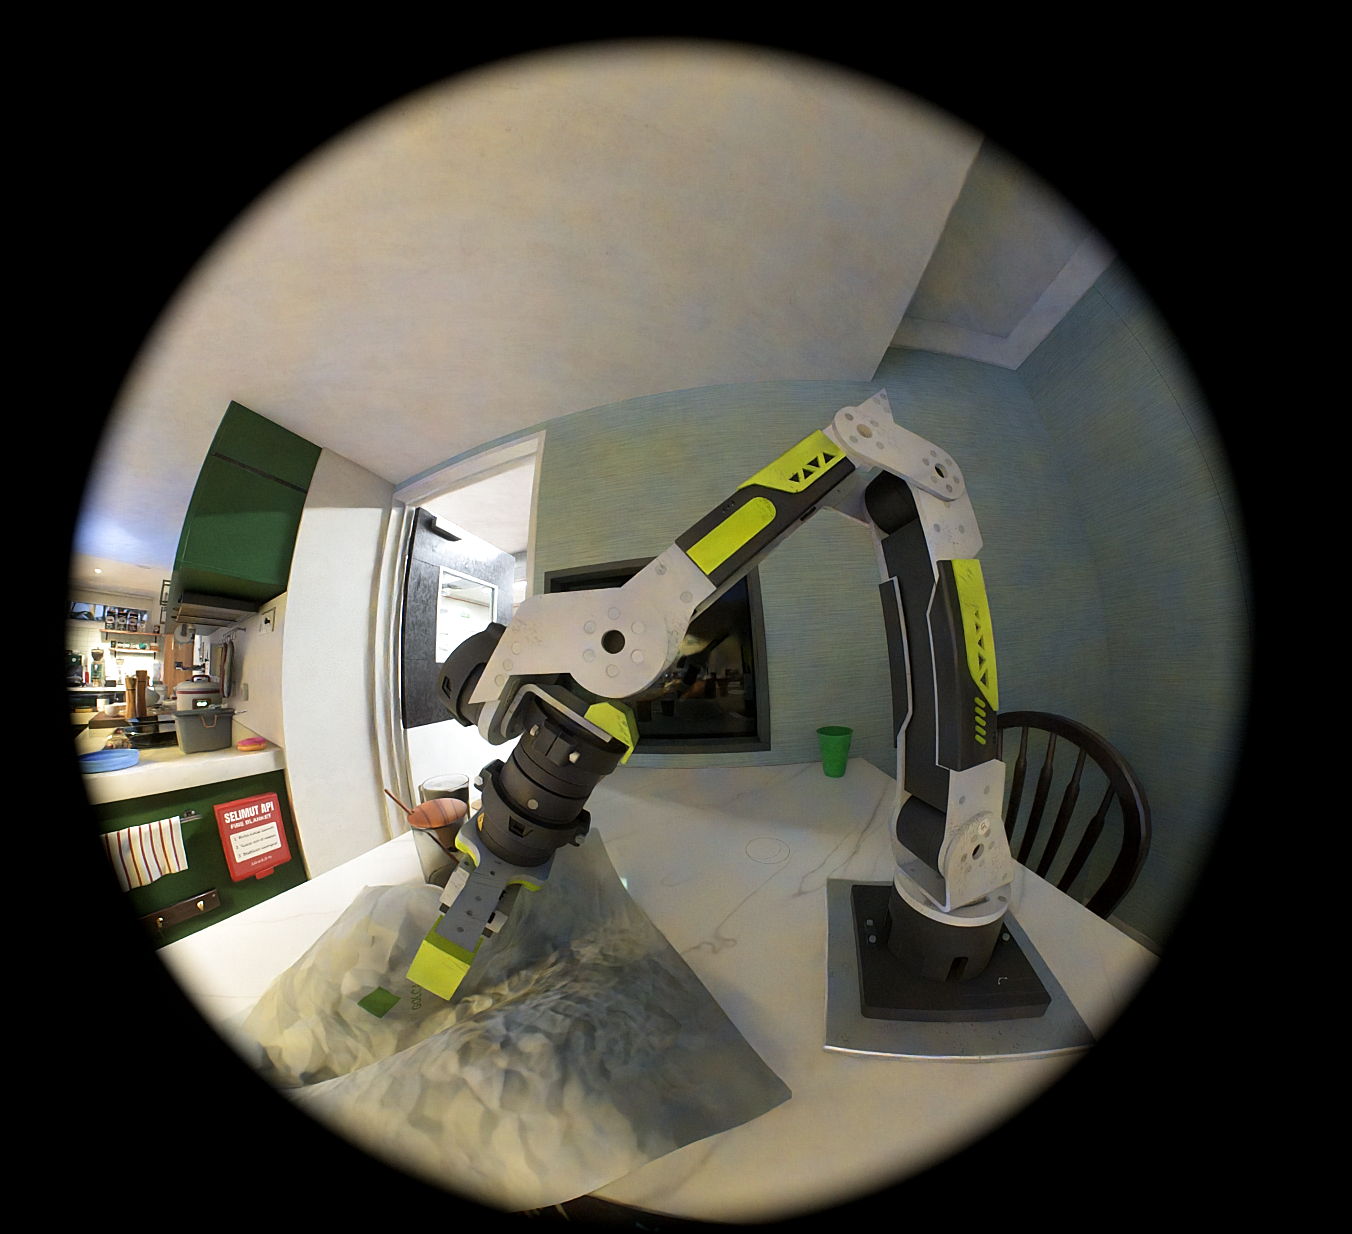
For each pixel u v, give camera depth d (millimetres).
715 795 549
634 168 219
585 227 324
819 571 701
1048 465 553
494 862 125
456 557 1441
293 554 648
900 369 689
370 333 408
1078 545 517
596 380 763
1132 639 377
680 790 586
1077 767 245
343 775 769
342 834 698
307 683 691
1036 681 539
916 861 167
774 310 527
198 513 324
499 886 112
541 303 486
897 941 136
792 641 700
